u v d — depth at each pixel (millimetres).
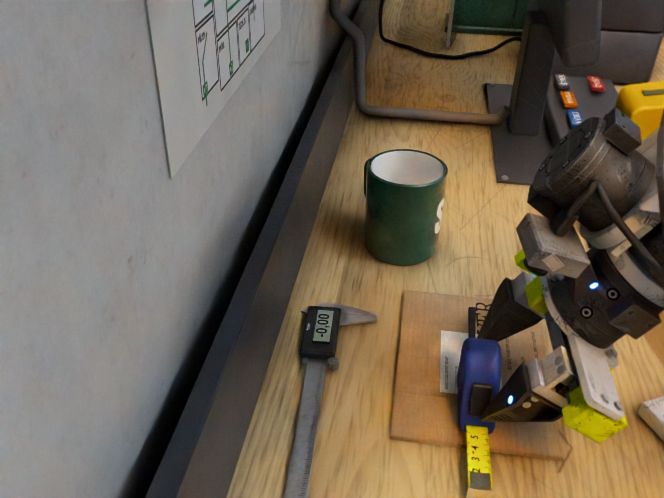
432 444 497
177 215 403
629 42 1066
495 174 847
